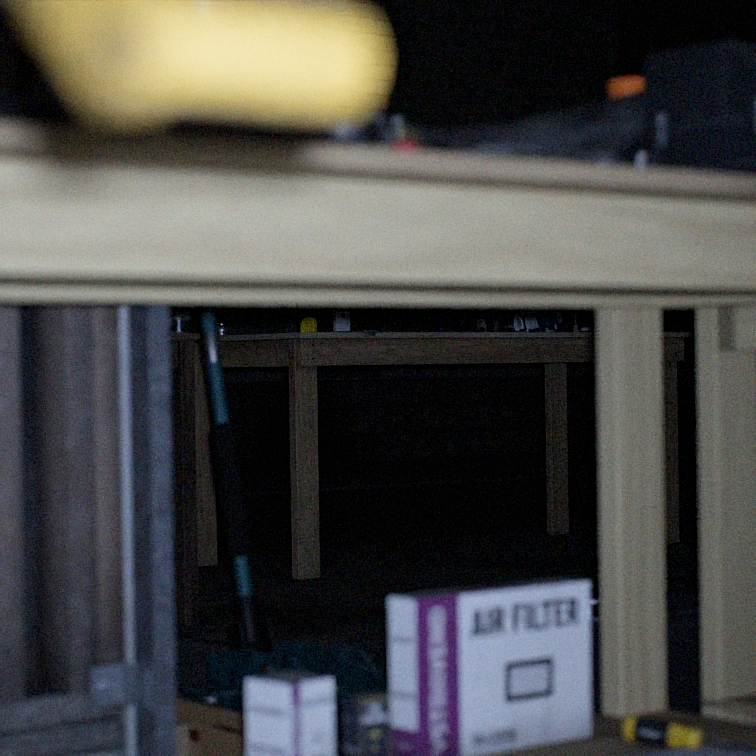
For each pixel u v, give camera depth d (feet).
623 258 6.297
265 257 5.429
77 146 4.810
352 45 1.767
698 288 6.575
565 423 25.947
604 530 8.726
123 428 8.286
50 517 8.259
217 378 12.410
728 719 9.030
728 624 9.099
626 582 8.684
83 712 8.175
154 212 5.207
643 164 8.586
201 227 5.299
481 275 5.921
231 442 12.331
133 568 8.193
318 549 20.949
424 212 5.784
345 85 1.772
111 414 8.264
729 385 9.109
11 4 7.971
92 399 8.205
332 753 7.196
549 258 6.096
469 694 7.800
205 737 10.429
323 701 7.163
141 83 1.634
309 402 20.884
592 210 6.212
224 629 16.855
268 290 7.340
